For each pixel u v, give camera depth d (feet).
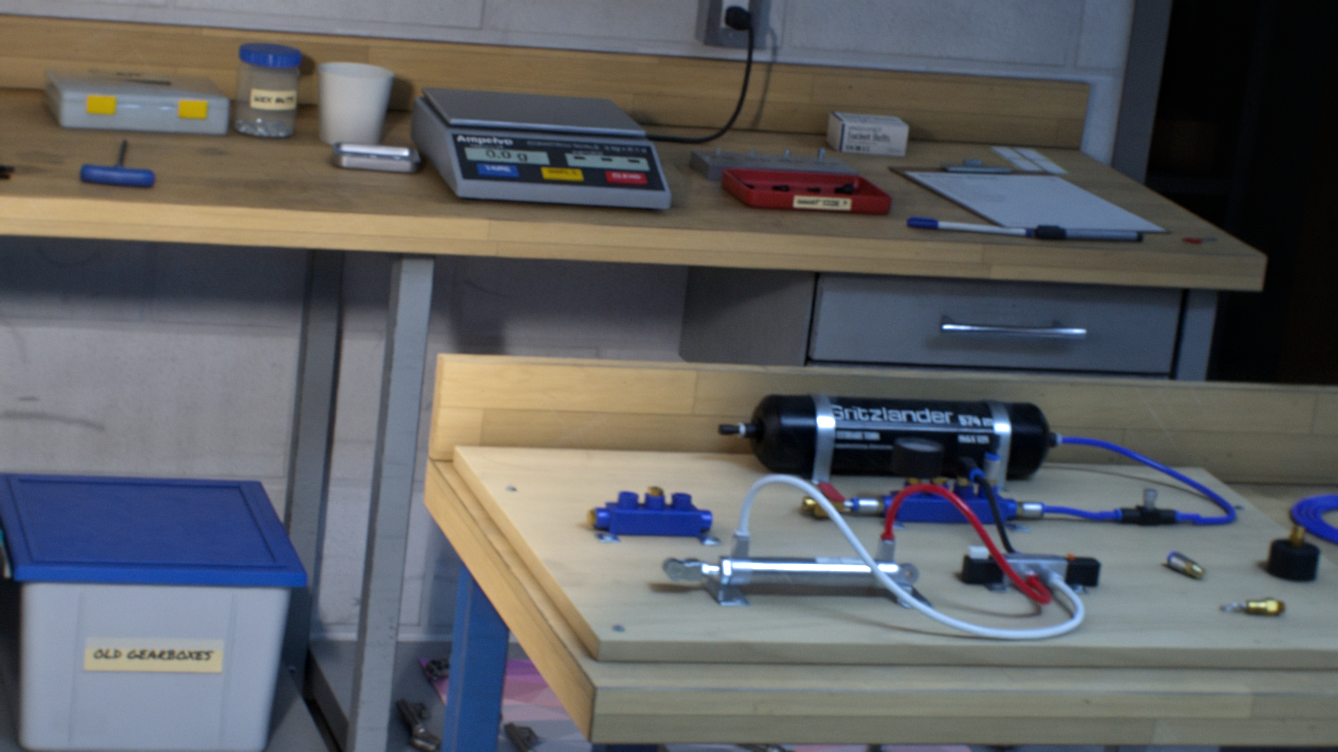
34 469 14.701
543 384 9.841
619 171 13.286
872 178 14.363
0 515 13.795
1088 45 15.453
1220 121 22.167
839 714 8.406
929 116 15.259
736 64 14.953
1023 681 8.590
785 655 8.508
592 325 15.193
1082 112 15.450
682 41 14.942
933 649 8.612
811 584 8.813
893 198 14.023
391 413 13.139
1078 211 14.120
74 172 12.819
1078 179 14.836
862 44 15.166
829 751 14.485
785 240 13.194
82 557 13.369
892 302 13.546
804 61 15.116
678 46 14.950
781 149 14.739
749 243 13.158
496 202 13.130
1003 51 15.352
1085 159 15.291
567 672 8.435
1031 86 15.349
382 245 12.773
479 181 13.050
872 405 9.885
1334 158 19.697
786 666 8.501
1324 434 10.563
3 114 13.658
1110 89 15.541
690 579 8.717
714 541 9.180
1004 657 8.672
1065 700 8.563
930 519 9.572
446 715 9.975
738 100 15.001
